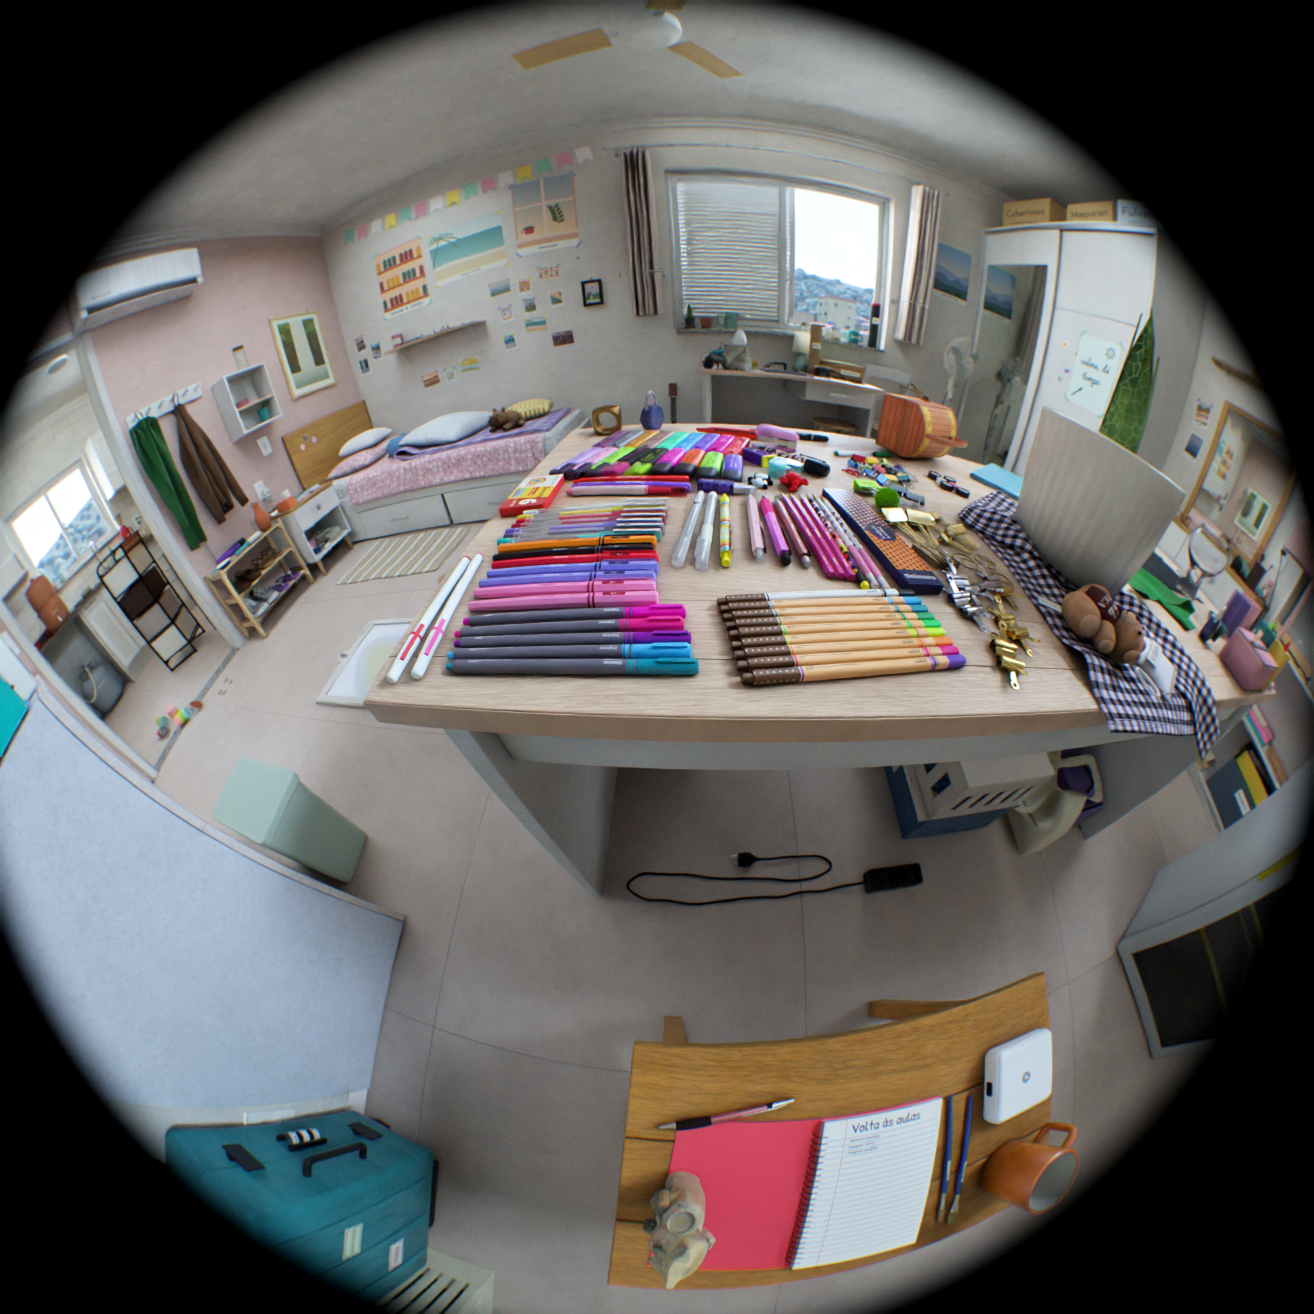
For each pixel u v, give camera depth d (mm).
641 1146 200
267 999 304
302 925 435
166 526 964
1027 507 294
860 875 752
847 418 2072
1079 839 641
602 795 792
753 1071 251
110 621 1253
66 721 113
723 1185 158
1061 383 947
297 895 444
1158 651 167
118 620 1340
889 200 960
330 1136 216
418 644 254
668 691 211
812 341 1712
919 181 739
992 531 331
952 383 1655
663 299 1793
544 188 1171
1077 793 579
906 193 852
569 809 542
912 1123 160
